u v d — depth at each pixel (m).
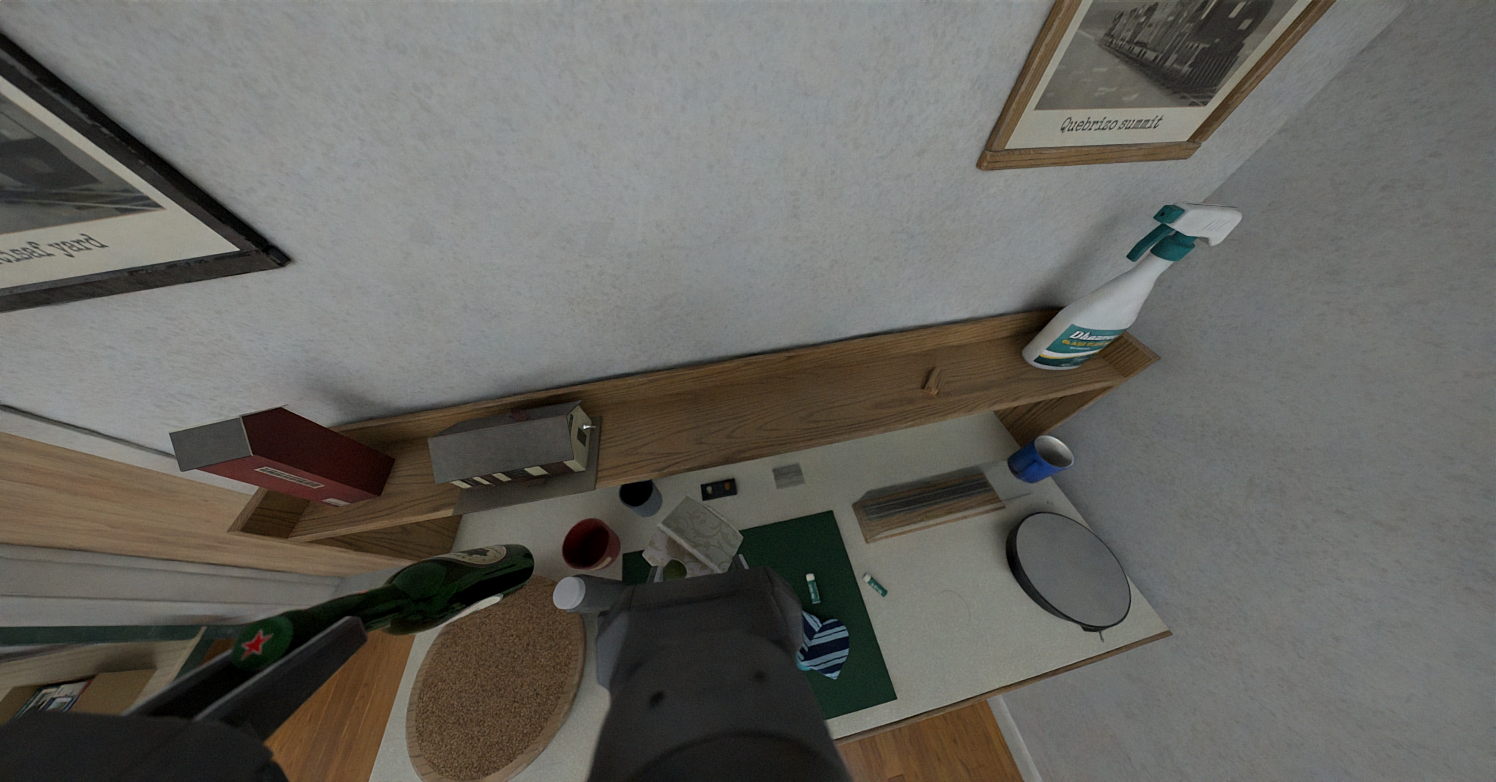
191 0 0.168
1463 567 0.304
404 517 0.411
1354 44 0.307
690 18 0.218
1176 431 0.515
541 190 0.284
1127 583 0.535
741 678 0.098
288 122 0.215
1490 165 0.266
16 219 0.217
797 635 0.180
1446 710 0.321
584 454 0.447
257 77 0.196
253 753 0.114
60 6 0.160
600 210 0.308
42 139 0.191
